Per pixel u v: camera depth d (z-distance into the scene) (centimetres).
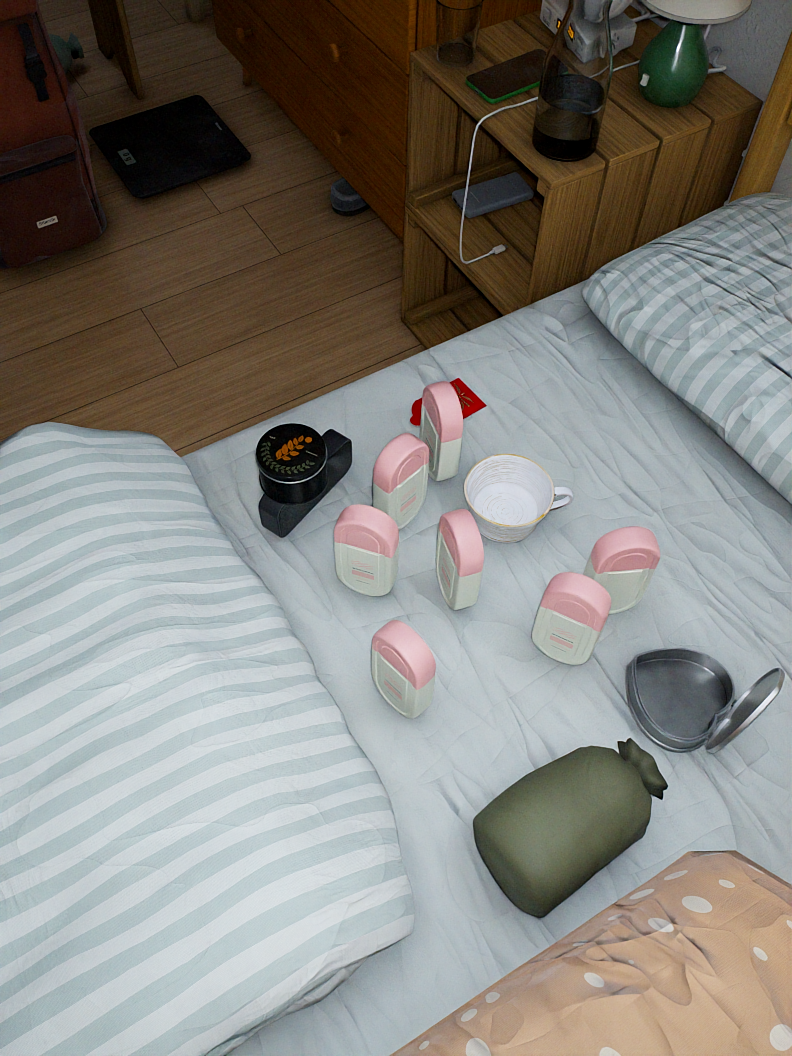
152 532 101.4
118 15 226.9
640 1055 64.1
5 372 192.4
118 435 112.3
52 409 187.2
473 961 88.6
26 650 91.1
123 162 225.9
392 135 180.6
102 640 91.1
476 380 128.2
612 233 151.9
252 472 119.4
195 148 229.1
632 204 149.0
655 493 118.1
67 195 196.5
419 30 160.9
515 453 121.4
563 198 139.1
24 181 189.5
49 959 76.1
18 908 78.1
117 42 237.7
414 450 104.0
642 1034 64.9
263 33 211.9
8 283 206.5
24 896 78.8
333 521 115.4
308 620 108.0
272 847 80.6
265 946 76.0
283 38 204.0
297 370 193.4
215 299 204.4
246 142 234.5
